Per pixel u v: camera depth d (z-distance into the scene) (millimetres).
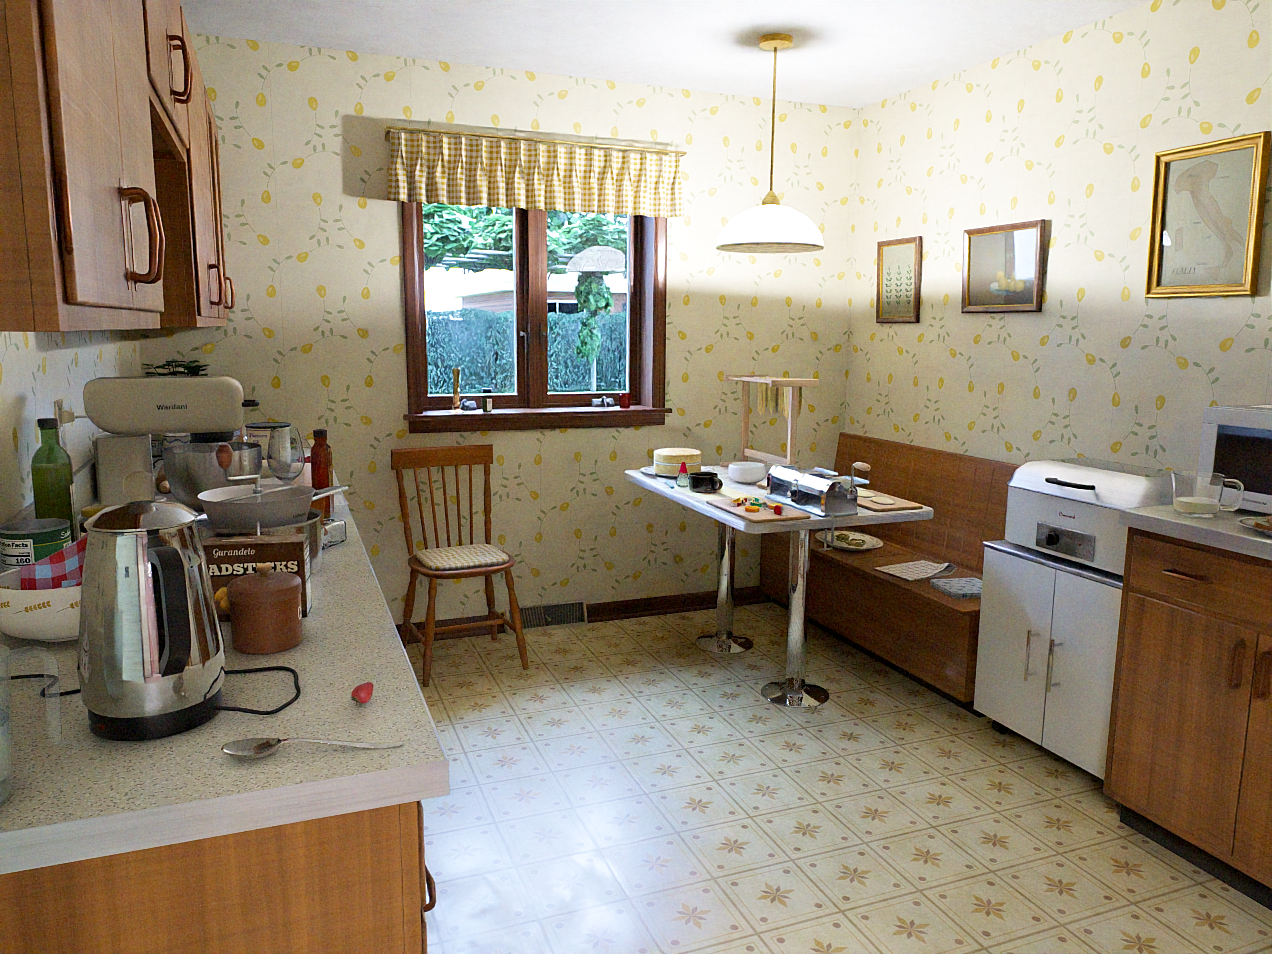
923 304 4083
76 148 854
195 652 1042
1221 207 2768
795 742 3086
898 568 3729
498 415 3975
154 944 906
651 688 3536
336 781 947
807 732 3163
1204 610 2253
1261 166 2628
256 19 3229
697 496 3446
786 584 4377
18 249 780
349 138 3637
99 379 1912
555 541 4211
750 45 3473
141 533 1004
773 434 4552
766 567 4551
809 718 3277
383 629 1413
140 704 1012
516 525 4131
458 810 2633
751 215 3373
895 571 3679
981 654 3129
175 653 983
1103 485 2693
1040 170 3428
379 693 1167
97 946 887
